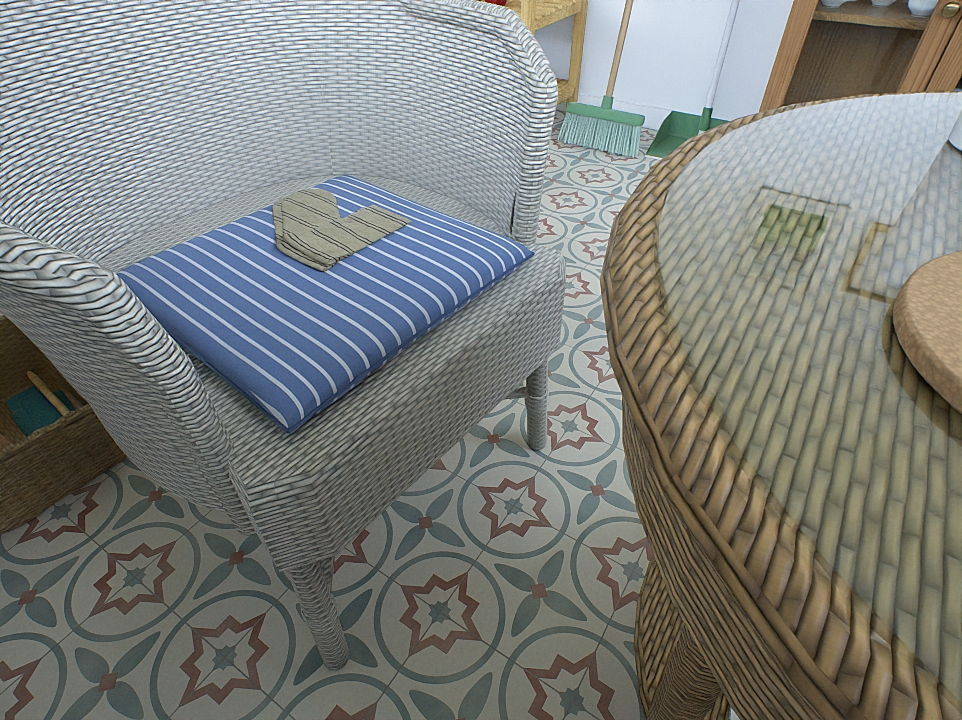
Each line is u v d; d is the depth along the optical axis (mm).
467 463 959
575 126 1937
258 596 790
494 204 785
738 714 221
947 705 133
